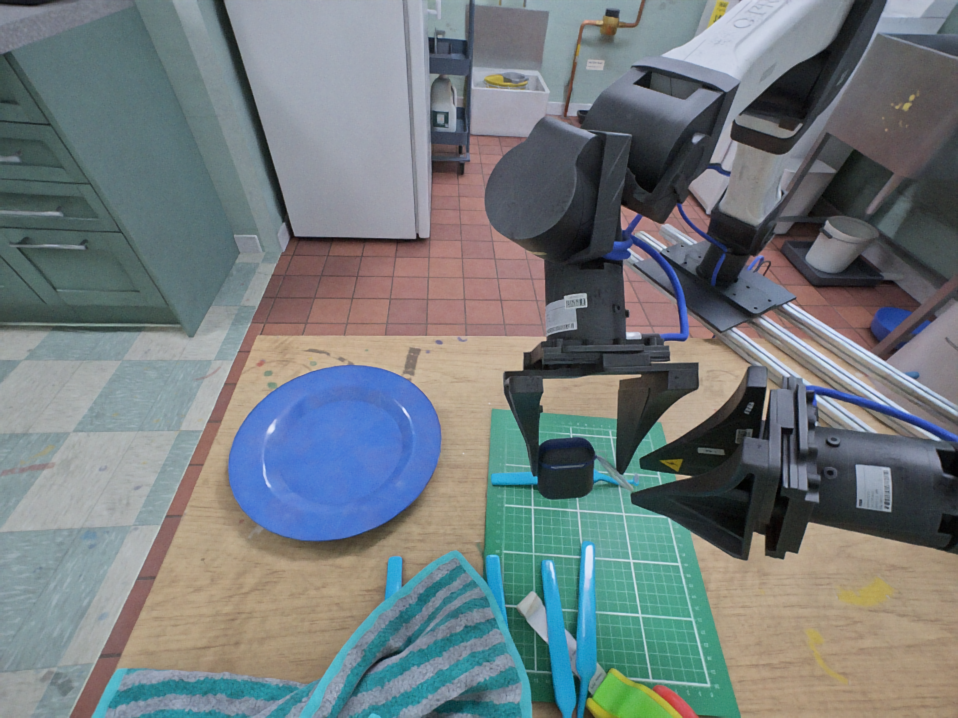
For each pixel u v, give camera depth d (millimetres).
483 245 2167
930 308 1536
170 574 404
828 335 670
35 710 905
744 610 414
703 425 298
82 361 1514
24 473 1234
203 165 1694
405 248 2106
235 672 358
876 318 1826
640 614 403
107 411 1384
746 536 256
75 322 1620
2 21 973
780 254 2306
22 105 1049
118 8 1284
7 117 1067
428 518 455
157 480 1241
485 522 456
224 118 1593
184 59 1460
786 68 341
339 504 452
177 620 380
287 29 1475
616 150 236
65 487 1212
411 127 1735
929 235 2053
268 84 1589
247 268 1925
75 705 912
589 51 3267
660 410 299
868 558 457
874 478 219
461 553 433
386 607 376
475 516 460
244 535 431
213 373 1515
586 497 479
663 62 288
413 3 1441
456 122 2747
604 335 287
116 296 1466
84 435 1323
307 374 547
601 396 583
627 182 264
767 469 214
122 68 1288
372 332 1702
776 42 301
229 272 1895
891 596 433
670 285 719
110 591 1049
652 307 1923
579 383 596
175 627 377
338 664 330
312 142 1745
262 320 1708
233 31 1580
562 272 297
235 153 1685
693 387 263
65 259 1362
